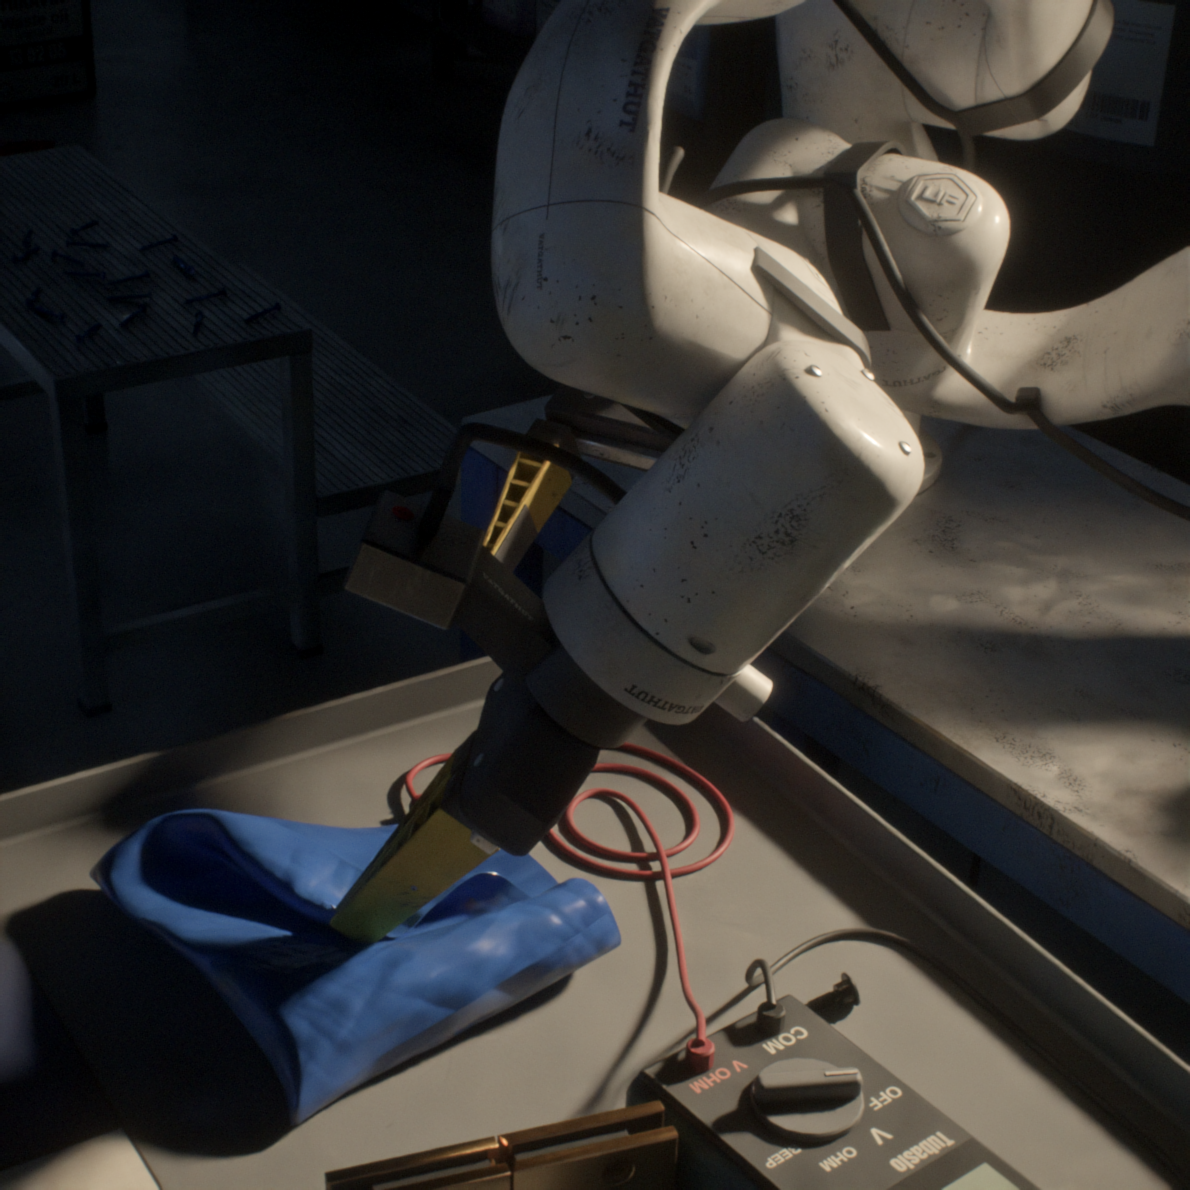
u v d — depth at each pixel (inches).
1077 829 38.36
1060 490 50.31
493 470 52.10
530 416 52.93
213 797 39.49
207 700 103.71
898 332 42.00
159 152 177.56
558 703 30.63
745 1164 29.72
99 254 106.77
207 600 112.23
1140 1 121.65
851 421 27.98
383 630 110.14
